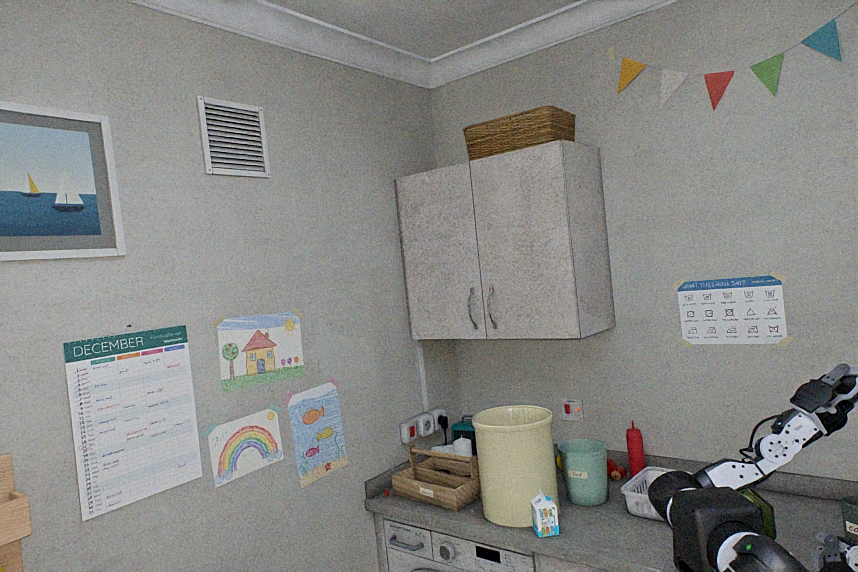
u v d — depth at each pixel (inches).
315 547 77.54
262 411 72.40
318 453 78.70
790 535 63.63
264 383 72.90
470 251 85.01
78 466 56.33
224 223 69.97
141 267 62.14
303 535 76.16
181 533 63.84
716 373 78.10
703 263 77.89
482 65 95.28
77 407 56.52
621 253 84.41
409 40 89.05
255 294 72.66
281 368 74.90
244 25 73.34
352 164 87.06
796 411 48.83
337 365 82.33
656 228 81.16
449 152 101.31
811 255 70.67
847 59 67.24
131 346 60.62
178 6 66.80
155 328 62.88
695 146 77.32
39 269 55.04
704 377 79.05
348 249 85.34
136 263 61.77
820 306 70.57
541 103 90.06
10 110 53.55
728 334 76.74
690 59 76.88
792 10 69.95
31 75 55.67
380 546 85.52
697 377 79.59
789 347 72.83
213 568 66.45
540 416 78.02
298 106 79.83
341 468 81.78
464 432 94.45
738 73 73.72
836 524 65.21
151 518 61.50
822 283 70.25
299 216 78.74
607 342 86.82
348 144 86.68
